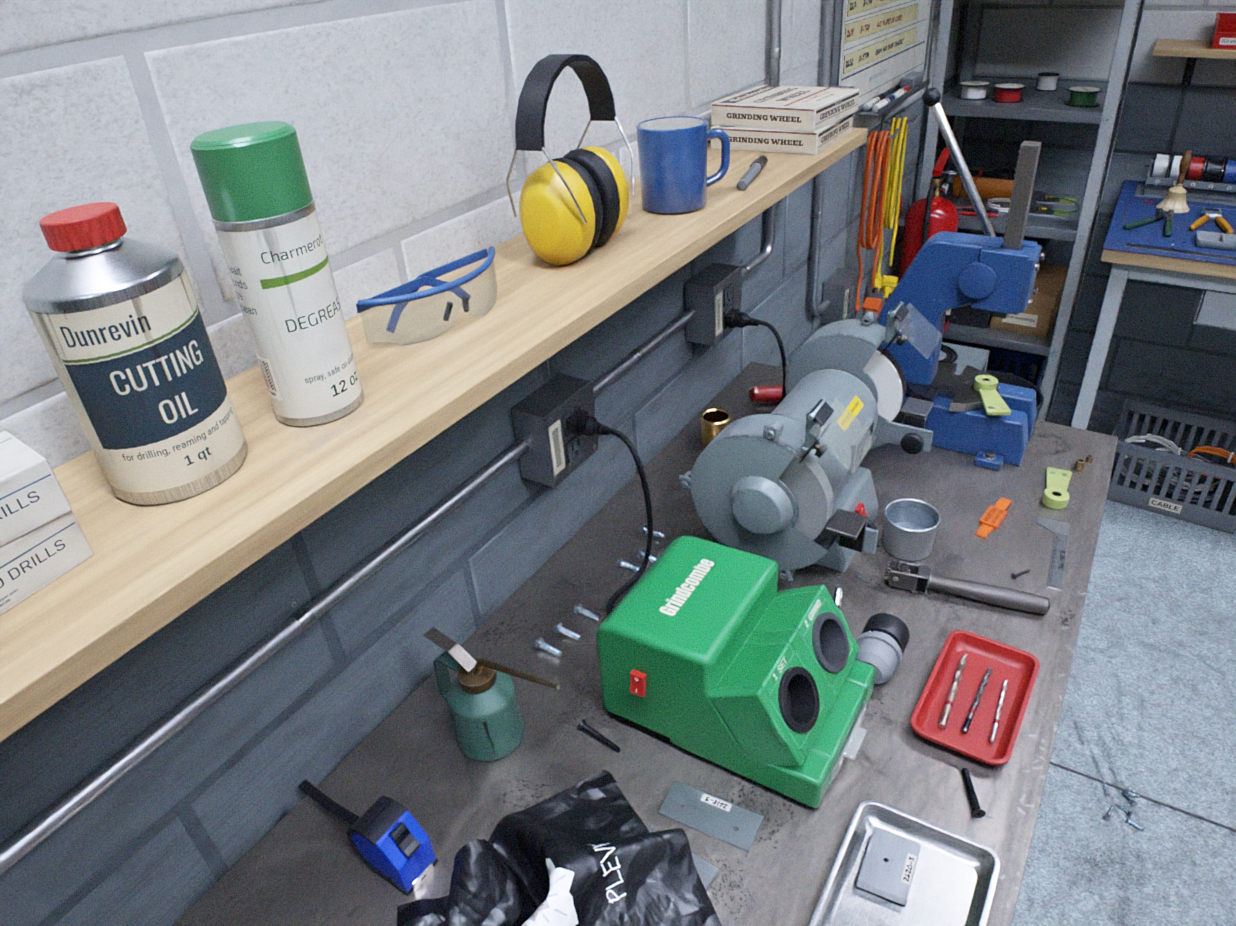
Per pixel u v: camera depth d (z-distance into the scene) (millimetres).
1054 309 2486
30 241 512
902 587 1027
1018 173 1083
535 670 966
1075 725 1877
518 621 1038
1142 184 2353
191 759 718
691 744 833
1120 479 2656
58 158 514
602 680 865
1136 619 2140
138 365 459
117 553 466
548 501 1121
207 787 743
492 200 880
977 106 2213
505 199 895
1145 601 2192
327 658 835
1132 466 2482
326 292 546
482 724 830
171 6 548
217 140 475
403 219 779
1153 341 2616
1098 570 2311
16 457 428
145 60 544
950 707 861
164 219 584
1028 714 857
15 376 524
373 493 835
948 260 1178
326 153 687
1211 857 1577
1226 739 1804
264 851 787
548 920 639
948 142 1211
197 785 732
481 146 844
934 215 2221
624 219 858
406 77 738
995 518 1129
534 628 1025
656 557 1124
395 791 837
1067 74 2383
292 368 551
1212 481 2475
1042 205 2444
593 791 817
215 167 479
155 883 715
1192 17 2149
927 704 872
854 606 1016
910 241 2291
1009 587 1021
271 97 631
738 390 1508
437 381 623
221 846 772
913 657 938
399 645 929
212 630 706
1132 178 2423
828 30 1519
